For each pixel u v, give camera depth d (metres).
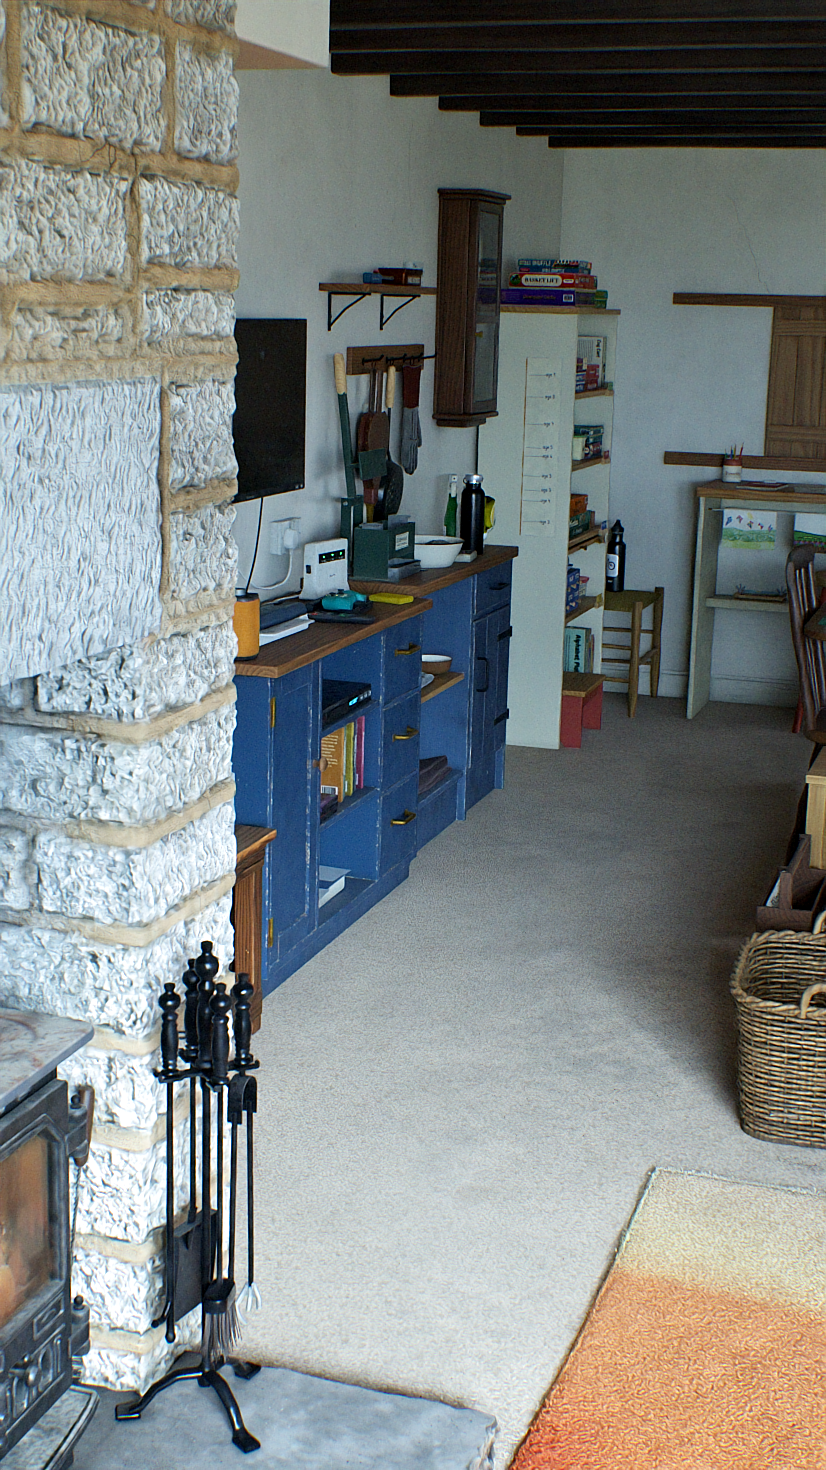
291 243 5.067
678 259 7.576
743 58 4.872
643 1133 3.724
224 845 2.763
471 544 5.928
